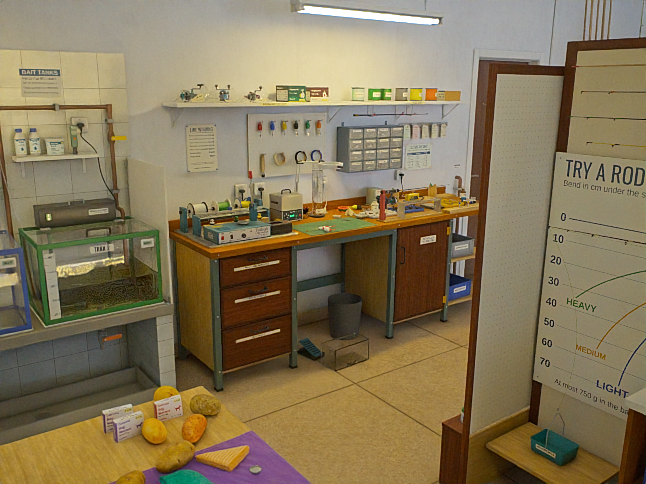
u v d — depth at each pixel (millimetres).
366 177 4912
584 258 2626
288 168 4430
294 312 3974
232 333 3719
